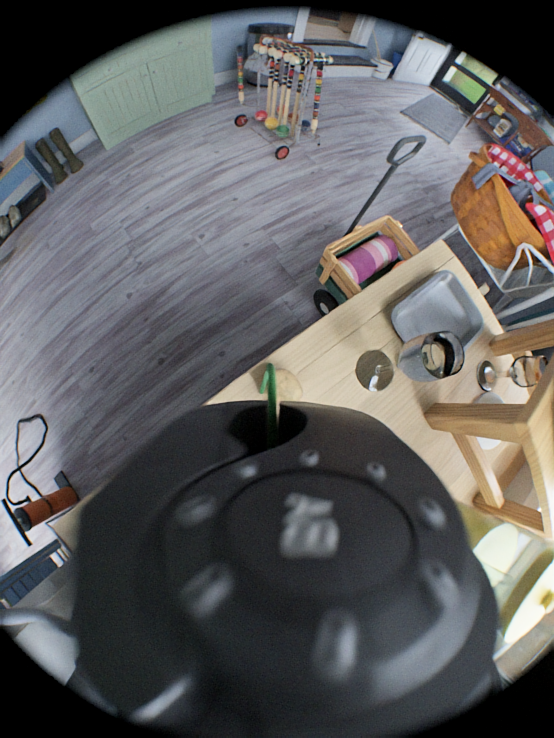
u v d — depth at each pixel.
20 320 0.947
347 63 1.147
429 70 1.221
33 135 0.579
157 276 1.052
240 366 1.067
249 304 1.089
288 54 0.534
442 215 1.262
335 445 0.054
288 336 1.098
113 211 1.044
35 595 0.358
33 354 0.951
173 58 0.604
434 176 1.294
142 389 1.014
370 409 0.327
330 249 0.755
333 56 1.143
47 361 0.961
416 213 1.235
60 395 0.962
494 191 0.520
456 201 0.726
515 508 0.255
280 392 0.270
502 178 0.636
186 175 1.101
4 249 0.936
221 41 0.718
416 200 1.246
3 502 0.528
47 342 0.966
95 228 1.028
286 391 0.269
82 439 0.963
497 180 0.481
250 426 0.091
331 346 0.327
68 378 0.973
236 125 1.131
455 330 0.349
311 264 1.133
